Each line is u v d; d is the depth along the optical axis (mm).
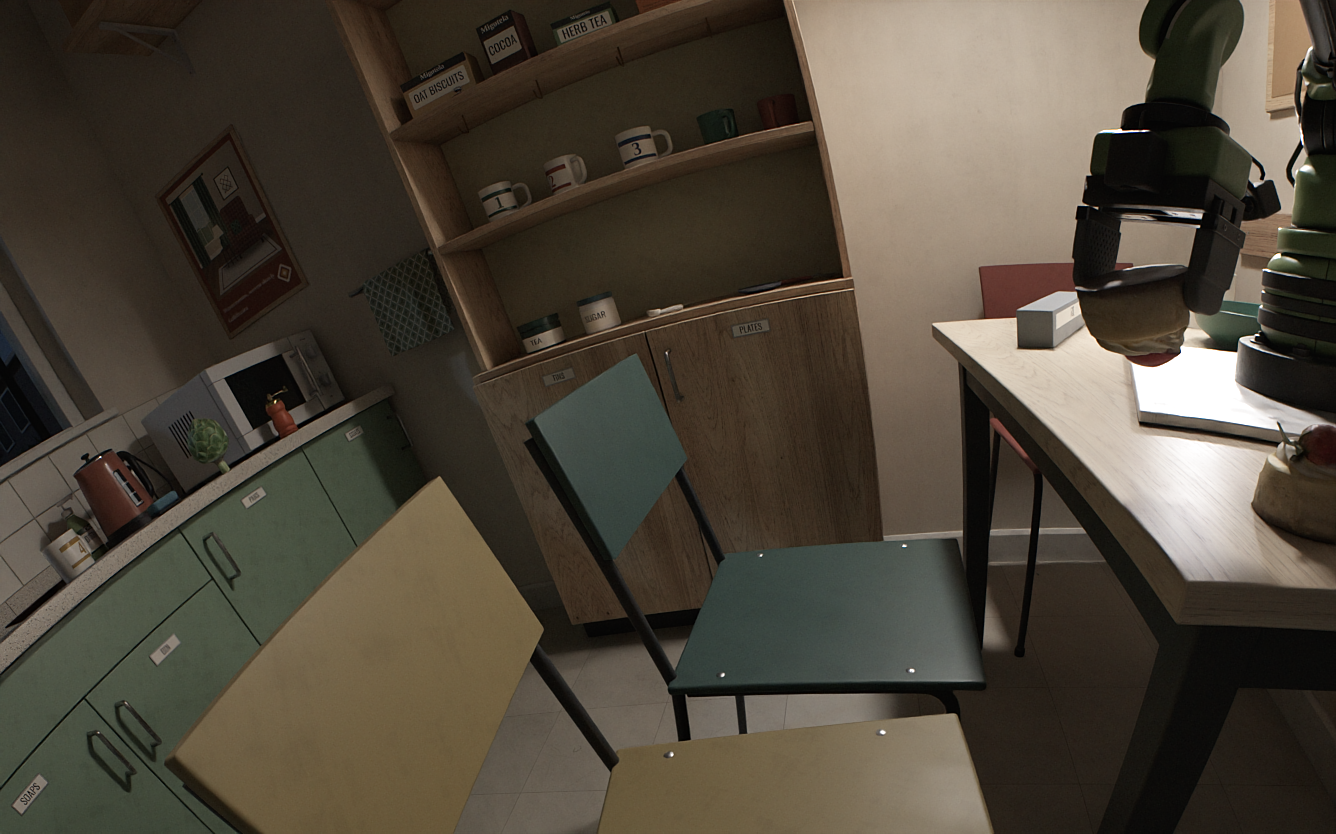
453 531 504
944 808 553
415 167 947
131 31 621
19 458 1051
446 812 441
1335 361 315
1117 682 1162
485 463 1754
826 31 697
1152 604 378
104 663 949
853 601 822
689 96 857
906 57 701
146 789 1051
